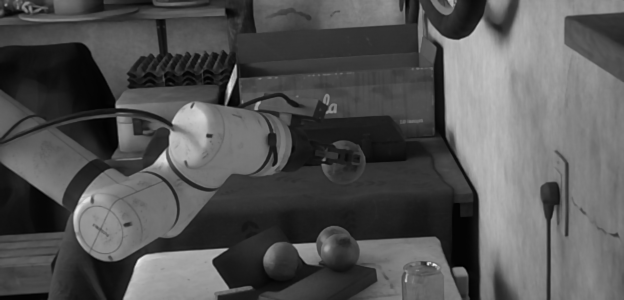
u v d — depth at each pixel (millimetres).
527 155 1965
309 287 2064
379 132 2829
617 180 1409
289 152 1716
